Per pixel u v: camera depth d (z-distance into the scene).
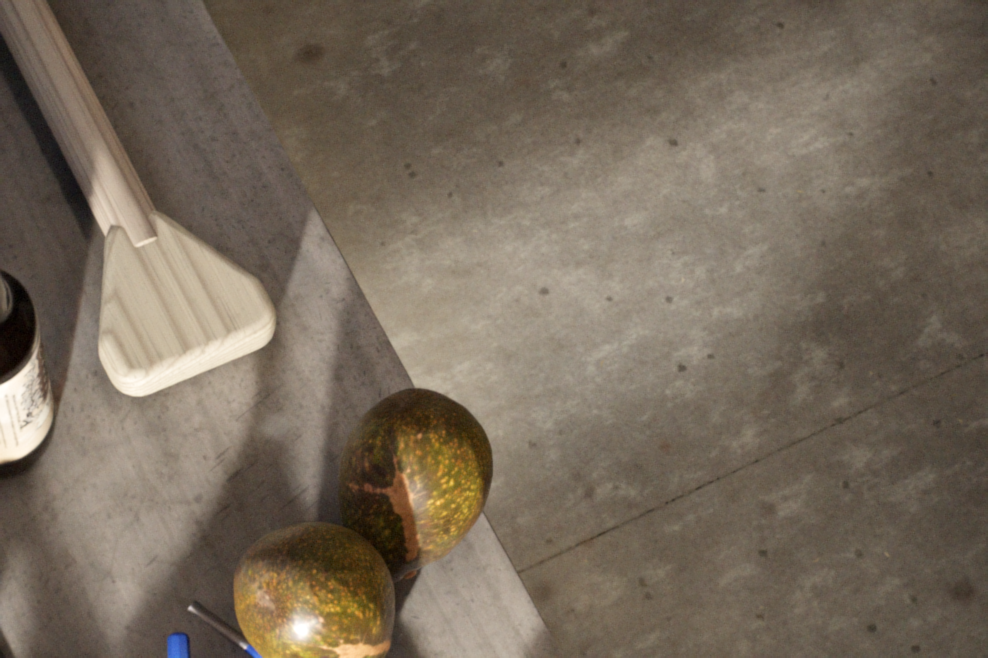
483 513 1.295
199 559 1.273
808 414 2.318
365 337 1.329
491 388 2.303
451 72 2.434
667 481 2.280
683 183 2.405
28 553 1.267
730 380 2.325
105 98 1.375
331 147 2.390
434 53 2.441
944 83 2.473
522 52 2.449
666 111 2.435
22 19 1.357
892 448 2.310
